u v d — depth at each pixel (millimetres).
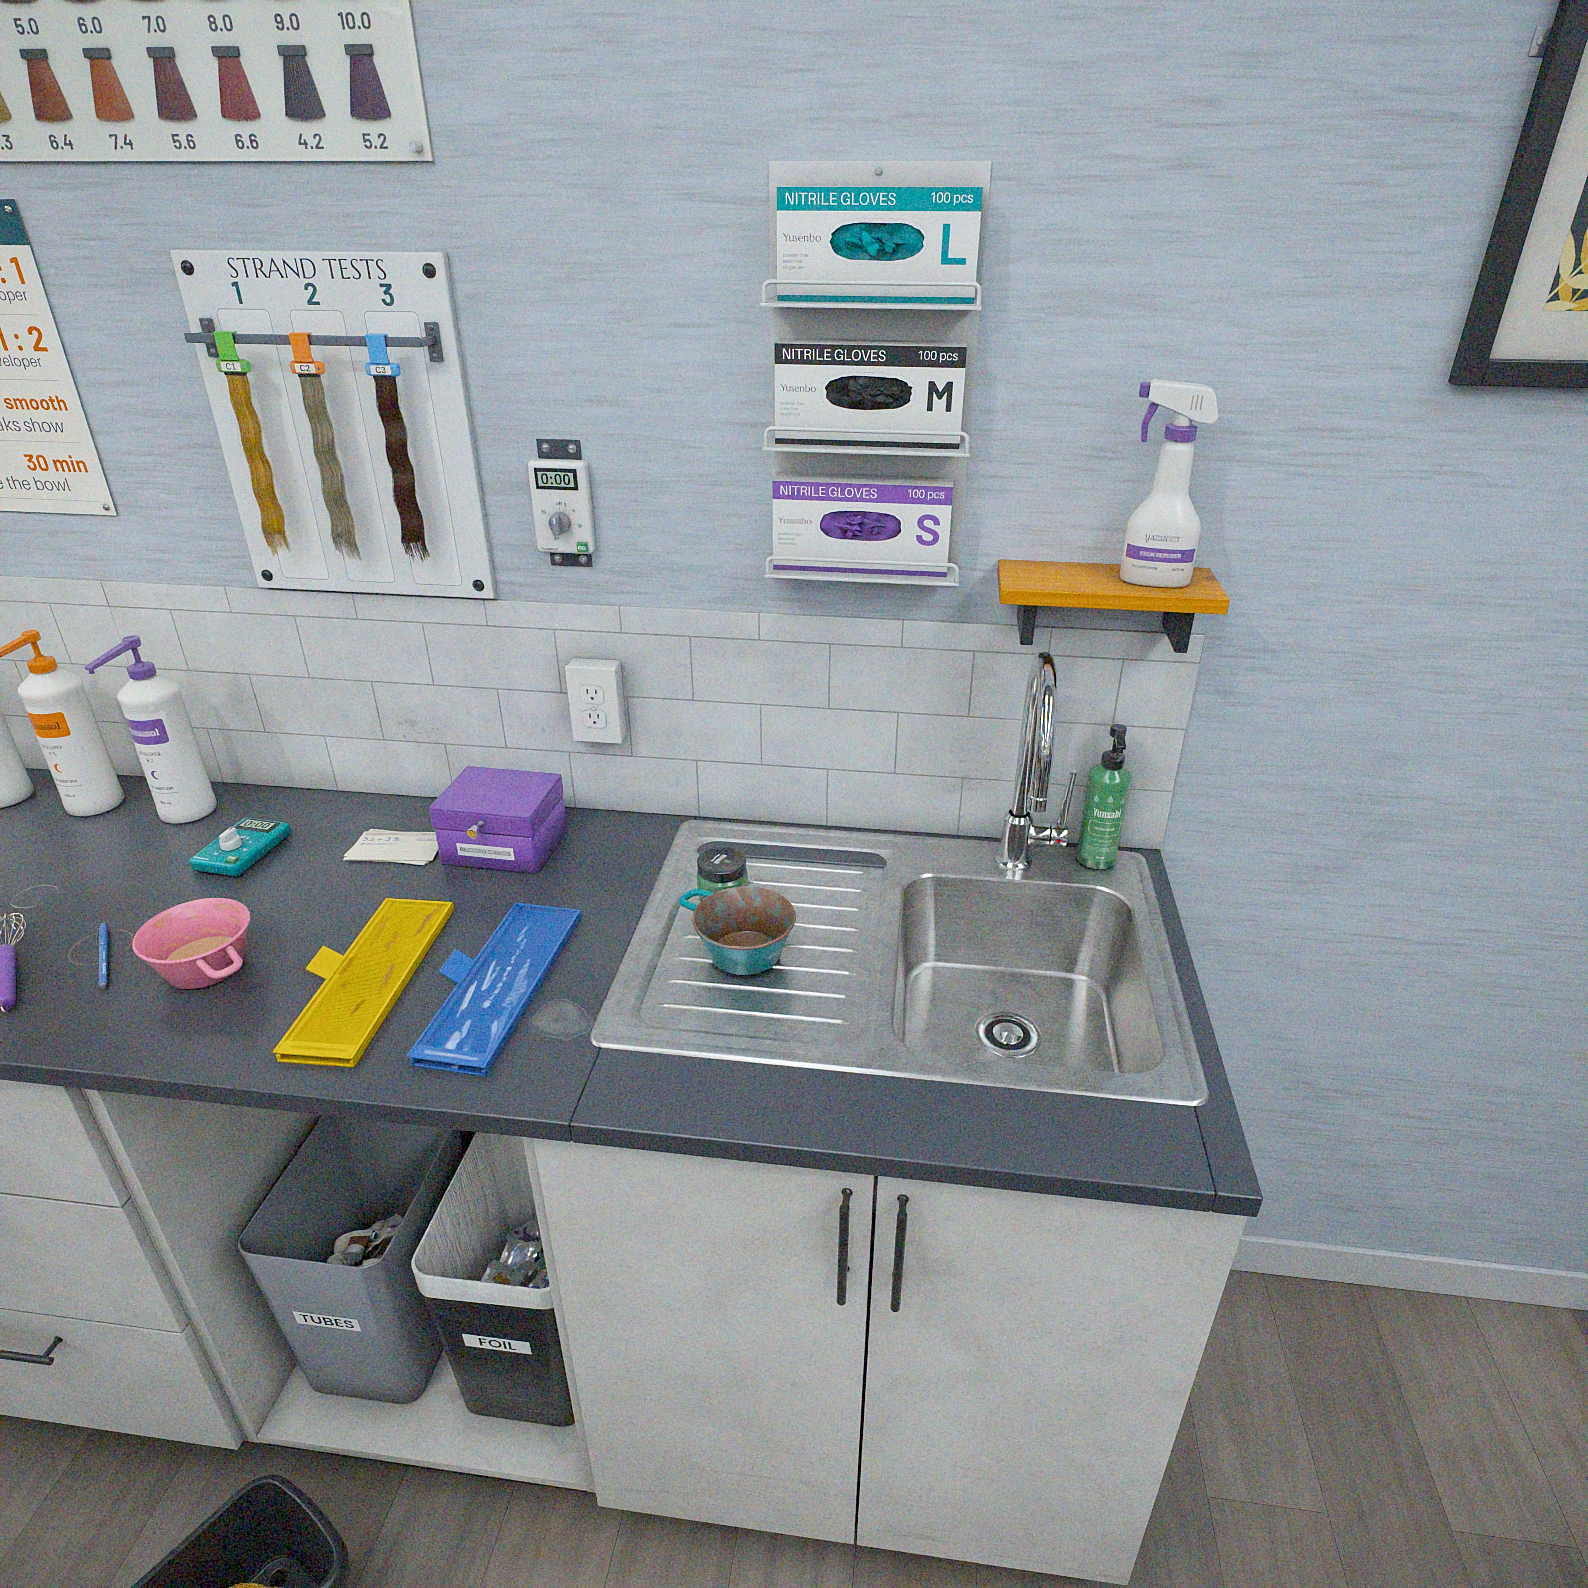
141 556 1564
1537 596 1328
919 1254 1172
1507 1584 1553
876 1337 1257
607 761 1624
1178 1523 1623
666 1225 1206
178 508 1517
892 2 1116
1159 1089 1156
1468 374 1195
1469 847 1512
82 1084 1193
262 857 1554
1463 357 1188
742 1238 1199
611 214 1252
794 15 1132
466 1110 1133
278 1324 1659
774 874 1524
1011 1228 1131
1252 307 1212
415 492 1440
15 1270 1440
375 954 1341
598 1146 1154
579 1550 1590
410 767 1679
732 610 1482
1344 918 1598
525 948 1352
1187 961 1349
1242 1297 1951
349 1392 1659
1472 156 1115
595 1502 1648
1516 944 1581
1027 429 1310
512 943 1378
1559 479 1258
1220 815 1539
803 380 1263
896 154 1183
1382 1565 1574
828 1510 1468
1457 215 1142
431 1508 1640
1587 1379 1818
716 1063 1193
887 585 1434
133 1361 1520
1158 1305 1161
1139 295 1221
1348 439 1267
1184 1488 1666
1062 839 1495
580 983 1312
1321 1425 1751
